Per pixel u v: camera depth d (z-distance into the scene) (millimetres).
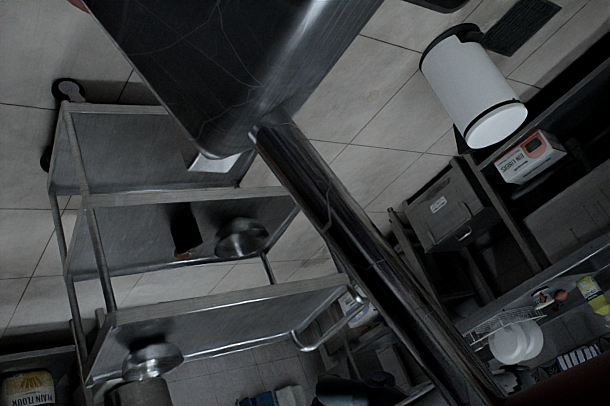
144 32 162
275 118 160
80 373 3191
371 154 2964
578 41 2752
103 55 1779
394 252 153
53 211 1952
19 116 1867
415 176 3397
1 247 2465
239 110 151
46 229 2473
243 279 3800
